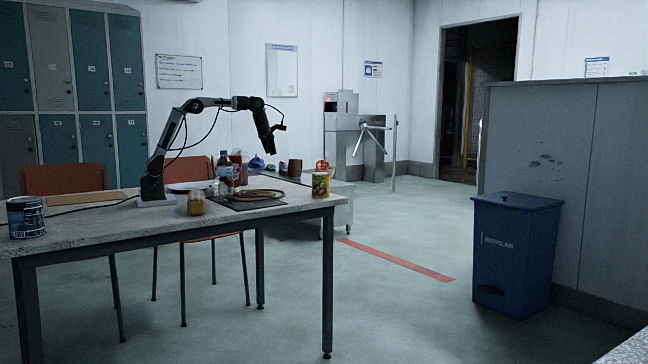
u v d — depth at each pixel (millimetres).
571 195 2543
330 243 1985
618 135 2332
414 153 7292
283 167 4409
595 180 2438
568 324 2423
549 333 2326
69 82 4037
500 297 2522
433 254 3514
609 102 2351
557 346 2203
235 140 5564
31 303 1343
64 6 3961
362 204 5231
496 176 2899
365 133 6710
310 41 6006
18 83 3845
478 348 2174
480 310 2571
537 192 2696
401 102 7154
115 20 4202
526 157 2729
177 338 2247
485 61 7741
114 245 1452
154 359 2066
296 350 2142
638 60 4756
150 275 3057
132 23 4292
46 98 3971
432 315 2504
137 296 2729
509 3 5797
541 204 2397
